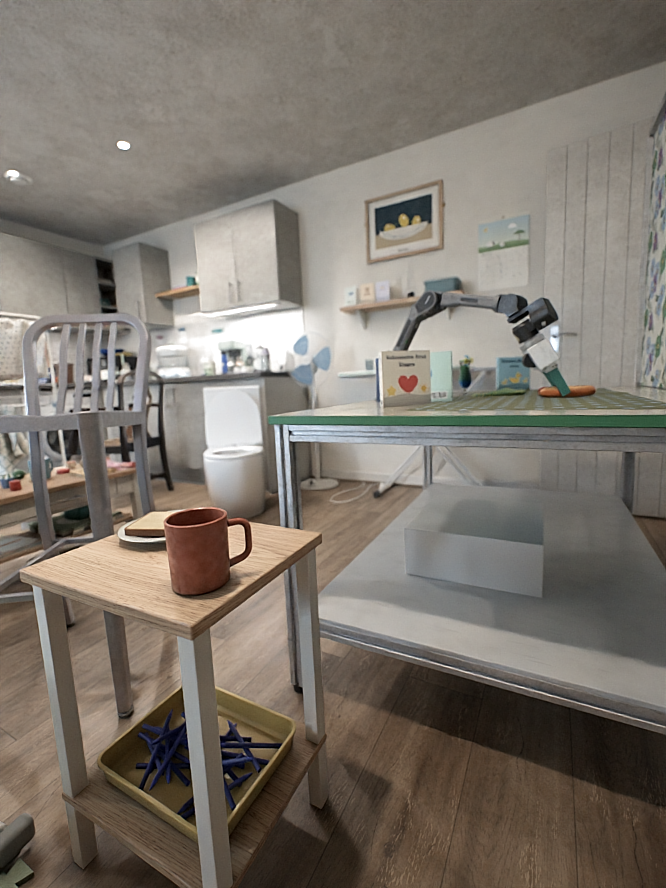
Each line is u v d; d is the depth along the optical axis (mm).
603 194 2146
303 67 2056
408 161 2801
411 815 756
